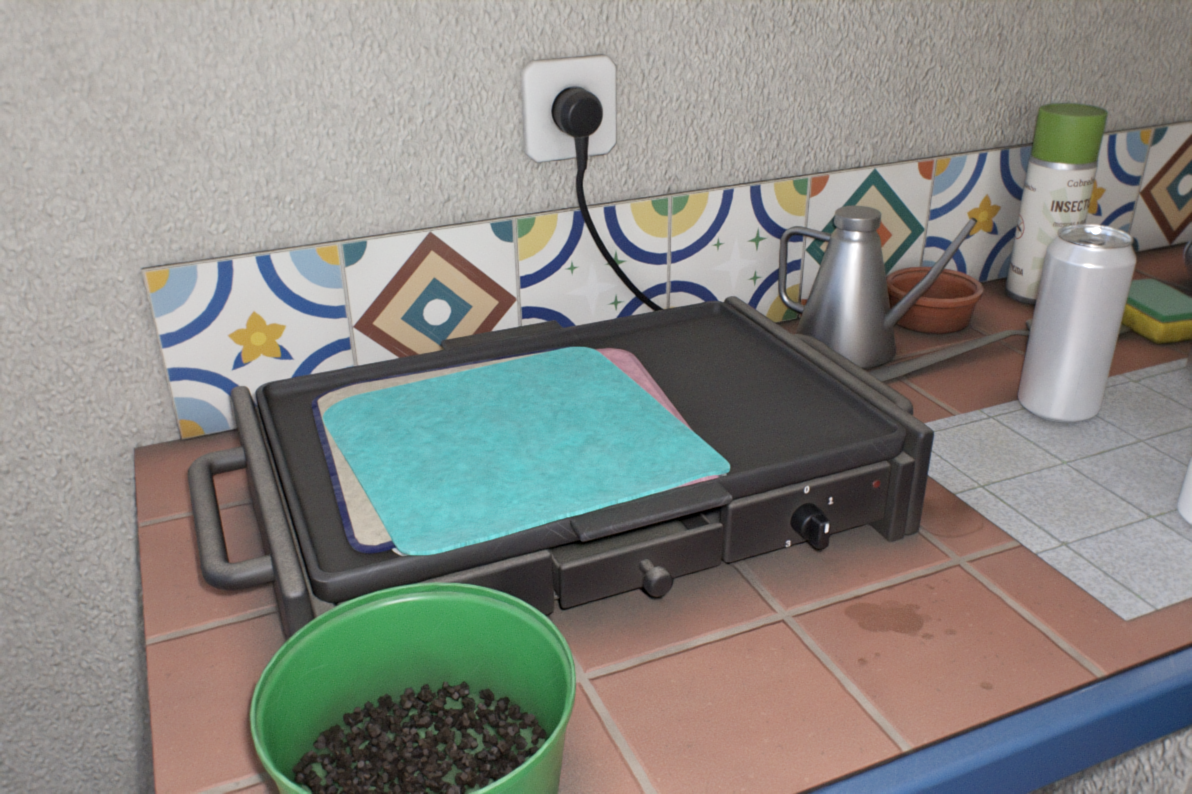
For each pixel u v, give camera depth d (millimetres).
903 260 1098
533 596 625
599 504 615
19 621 886
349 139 824
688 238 980
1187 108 1180
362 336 891
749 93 948
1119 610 657
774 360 818
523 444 689
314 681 548
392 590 568
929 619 654
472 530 598
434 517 614
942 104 1041
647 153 933
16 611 881
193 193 794
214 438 871
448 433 703
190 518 765
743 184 980
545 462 668
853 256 943
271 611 669
